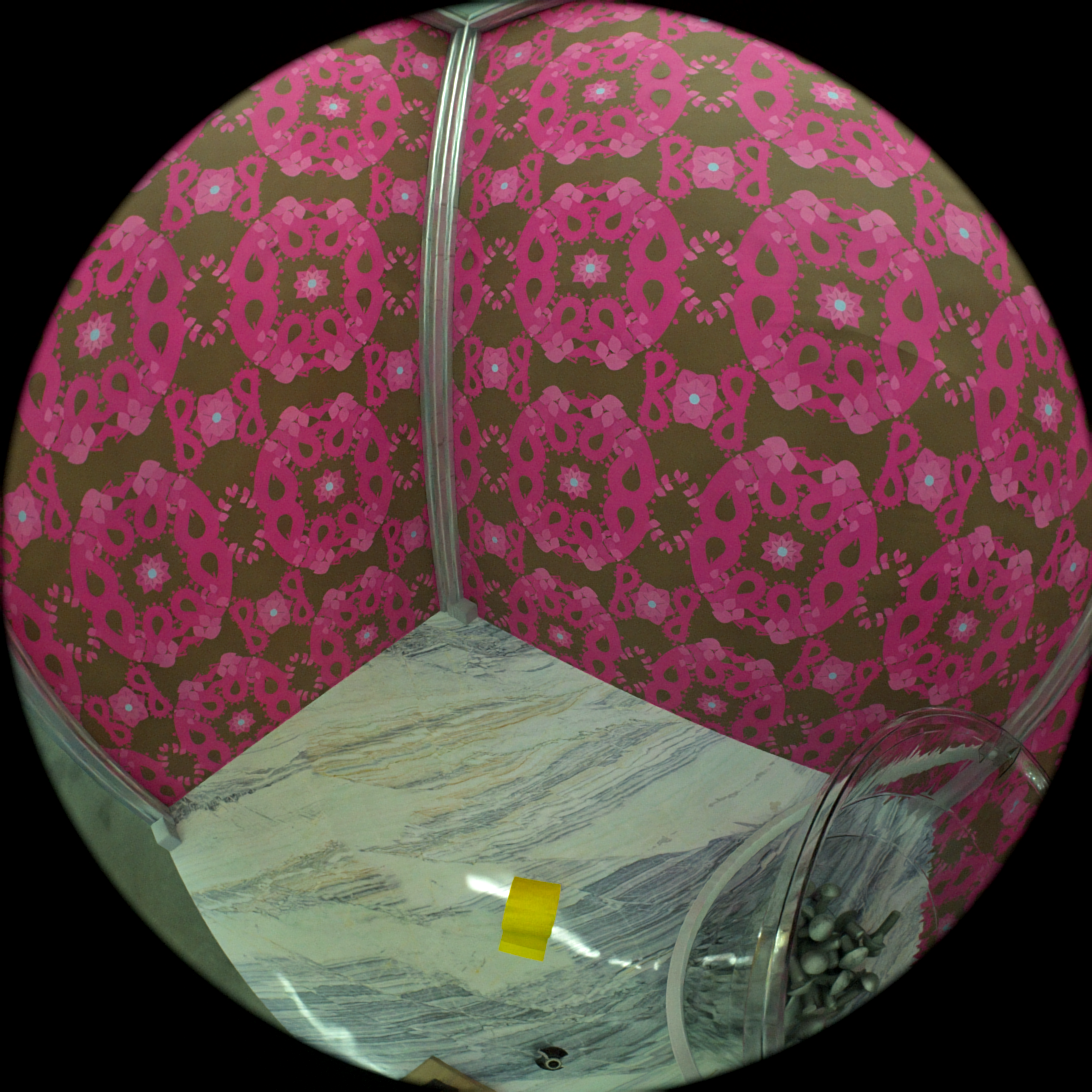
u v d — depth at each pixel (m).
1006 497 0.158
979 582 0.196
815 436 0.259
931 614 0.237
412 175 0.279
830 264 0.186
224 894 0.180
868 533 0.259
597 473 0.393
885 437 0.221
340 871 0.257
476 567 0.568
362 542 0.449
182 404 0.210
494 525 0.509
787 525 0.303
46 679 0.108
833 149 0.123
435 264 0.348
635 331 0.306
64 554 0.132
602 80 0.172
